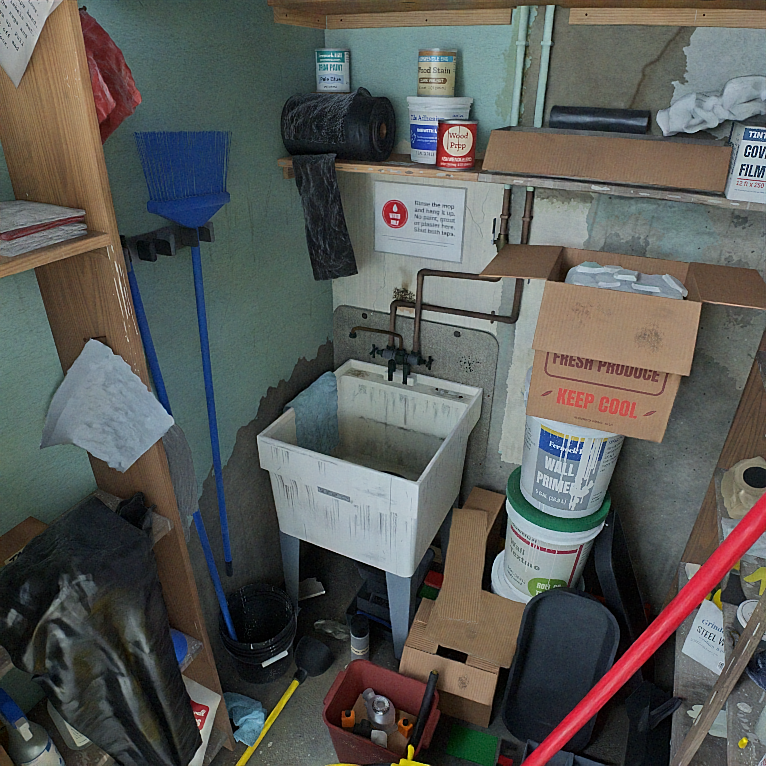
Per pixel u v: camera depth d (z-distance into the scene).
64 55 0.806
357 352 2.234
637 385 1.220
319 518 1.812
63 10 0.771
